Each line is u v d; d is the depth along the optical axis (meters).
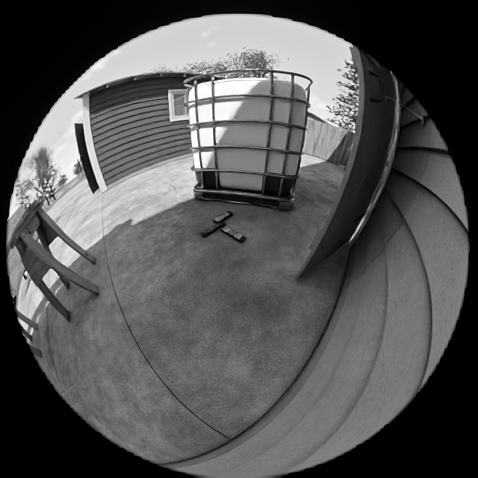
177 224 1.079
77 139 0.954
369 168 0.343
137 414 0.182
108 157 1.695
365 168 0.324
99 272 0.714
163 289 0.684
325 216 1.205
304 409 0.185
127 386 0.284
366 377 0.120
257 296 0.675
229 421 0.255
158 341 0.490
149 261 0.812
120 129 1.518
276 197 1.170
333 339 0.393
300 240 0.960
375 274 0.368
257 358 0.468
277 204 1.309
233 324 0.577
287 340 0.516
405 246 0.223
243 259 0.839
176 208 1.258
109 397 0.183
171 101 1.871
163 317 0.577
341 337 0.356
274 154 0.911
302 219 1.146
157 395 0.301
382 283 0.296
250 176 1.093
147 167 2.571
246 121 0.743
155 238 0.964
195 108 0.707
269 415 0.259
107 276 0.701
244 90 0.578
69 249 0.856
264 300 0.660
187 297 0.662
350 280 0.597
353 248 0.839
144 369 0.379
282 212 1.210
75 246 0.579
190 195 1.446
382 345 0.141
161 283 0.708
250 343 0.516
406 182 0.248
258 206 1.269
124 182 2.219
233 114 0.738
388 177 0.461
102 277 0.689
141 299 0.628
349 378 0.163
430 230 0.104
